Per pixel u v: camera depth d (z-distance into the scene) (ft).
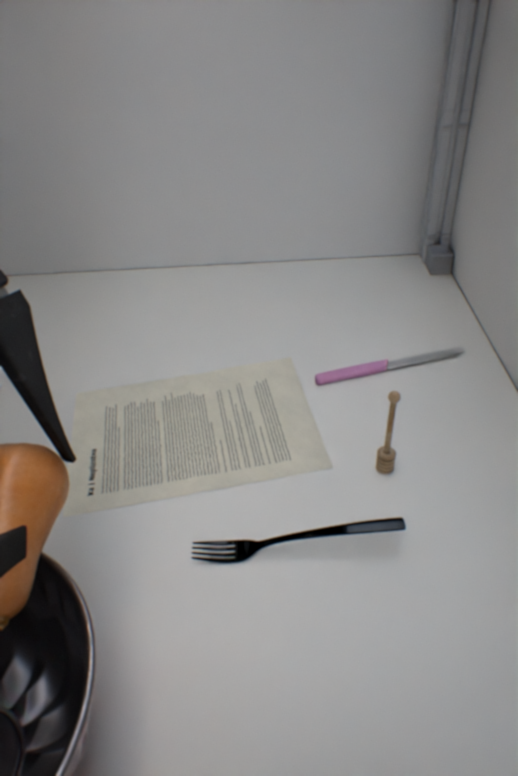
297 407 2.317
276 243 3.260
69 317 2.963
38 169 2.976
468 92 2.646
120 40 2.607
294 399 2.357
